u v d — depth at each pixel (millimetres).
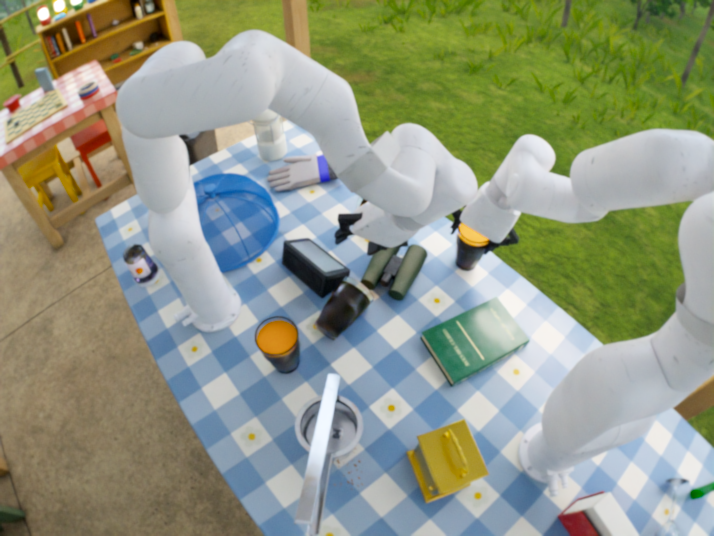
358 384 778
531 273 1910
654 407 335
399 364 804
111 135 1878
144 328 854
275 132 1208
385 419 732
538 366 788
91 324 1702
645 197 355
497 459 672
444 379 780
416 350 823
